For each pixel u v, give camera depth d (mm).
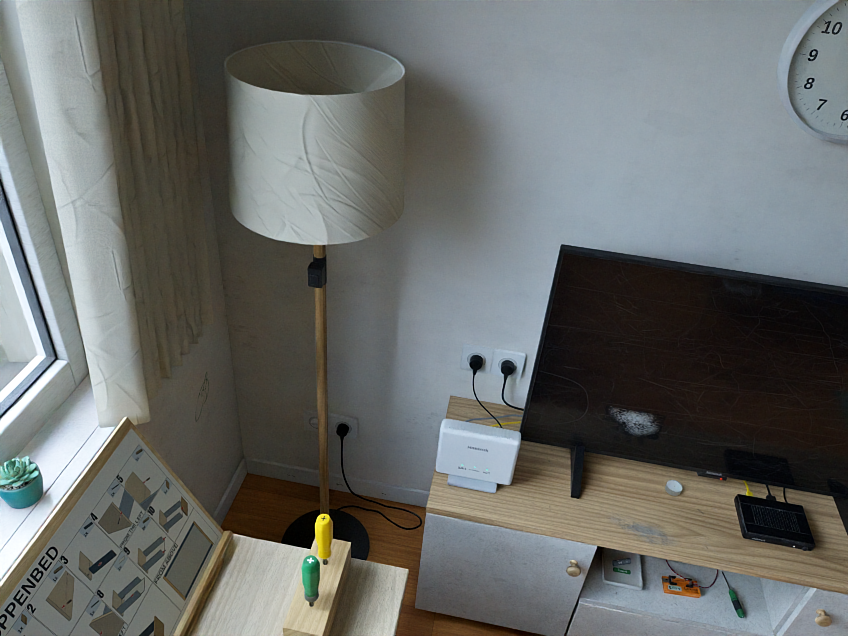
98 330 1202
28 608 977
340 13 1396
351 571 1347
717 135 1403
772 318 1417
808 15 1227
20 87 1118
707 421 1604
